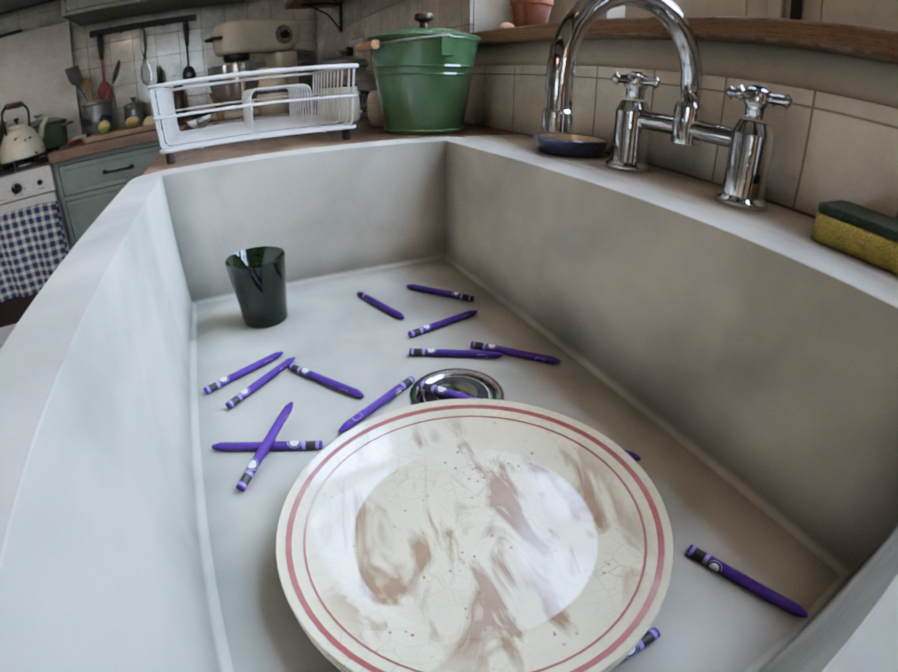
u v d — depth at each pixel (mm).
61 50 1483
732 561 293
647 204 399
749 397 341
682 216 368
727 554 299
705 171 508
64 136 1551
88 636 110
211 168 577
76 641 101
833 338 269
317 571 260
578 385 488
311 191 656
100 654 111
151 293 379
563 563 277
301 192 650
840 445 272
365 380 492
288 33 1393
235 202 613
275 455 391
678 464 384
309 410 447
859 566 256
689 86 419
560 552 285
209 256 627
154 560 200
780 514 321
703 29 420
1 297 1334
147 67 1741
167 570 213
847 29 289
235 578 282
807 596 257
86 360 194
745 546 304
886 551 158
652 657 237
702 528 323
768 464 331
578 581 265
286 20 1396
